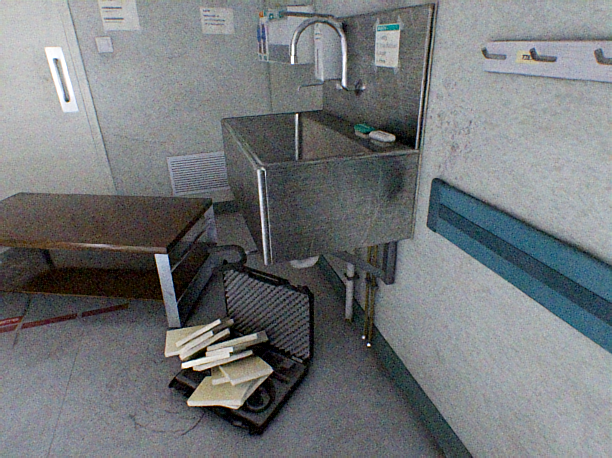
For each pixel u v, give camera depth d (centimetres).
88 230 184.0
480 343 104.9
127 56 249.9
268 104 289.0
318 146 159.6
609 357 71.0
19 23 227.2
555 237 77.7
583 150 69.5
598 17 63.6
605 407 73.3
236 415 141.6
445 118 103.9
